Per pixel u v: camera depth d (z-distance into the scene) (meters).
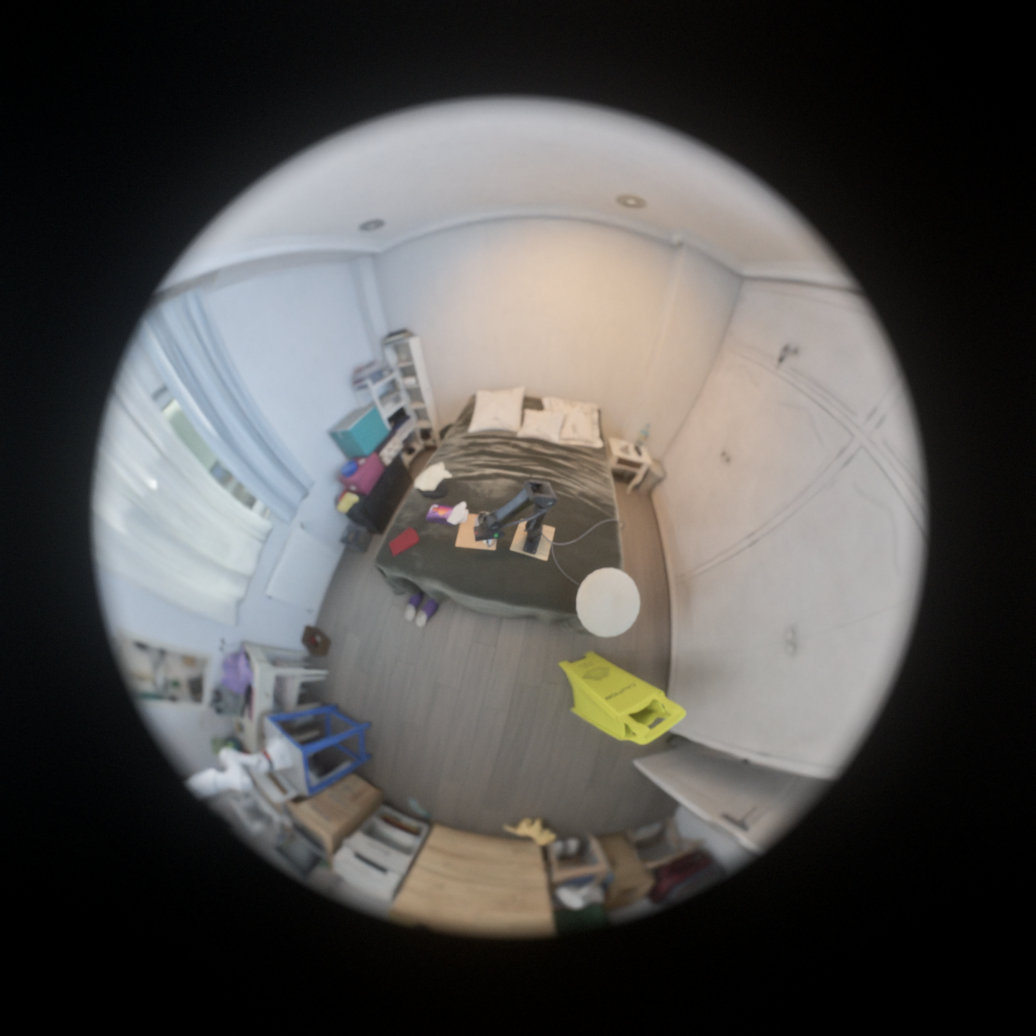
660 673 0.996
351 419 1.210
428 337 1.340
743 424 0.640
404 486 2.006
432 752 0.710
